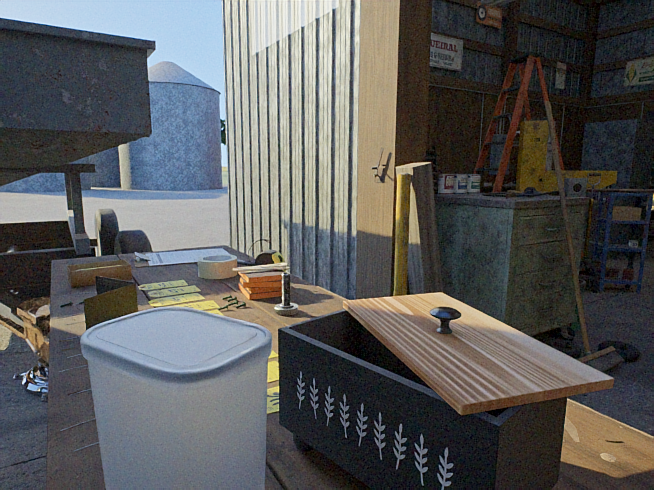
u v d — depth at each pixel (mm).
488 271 2584
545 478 380
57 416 557
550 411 365
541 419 353
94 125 2536
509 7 7176
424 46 2560
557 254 2666
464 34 6854
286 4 3602
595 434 526
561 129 8235
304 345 444
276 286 1070
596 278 4192
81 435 518
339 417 417
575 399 2242
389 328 456
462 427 318
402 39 2471
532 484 358
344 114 3061
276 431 528
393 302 544
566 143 8398
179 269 1374
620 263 5574
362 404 391
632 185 5888
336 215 3264
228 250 1698
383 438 377
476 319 484
